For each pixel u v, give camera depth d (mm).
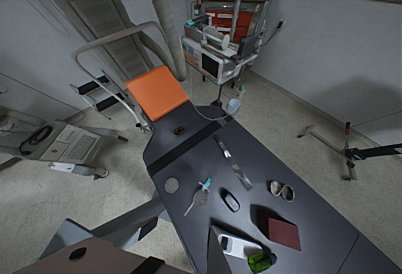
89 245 54
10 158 1293
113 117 1620
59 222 1033
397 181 973
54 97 1358
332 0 835
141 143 1371
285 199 265
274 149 1204
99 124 1578
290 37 1171
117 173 1215
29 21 892
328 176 1039
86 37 555
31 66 1073
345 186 989
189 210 283
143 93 407
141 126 540
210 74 289
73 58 304
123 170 1225
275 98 1549
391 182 974
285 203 274
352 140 1183
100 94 1659
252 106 1511
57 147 830
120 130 1495
